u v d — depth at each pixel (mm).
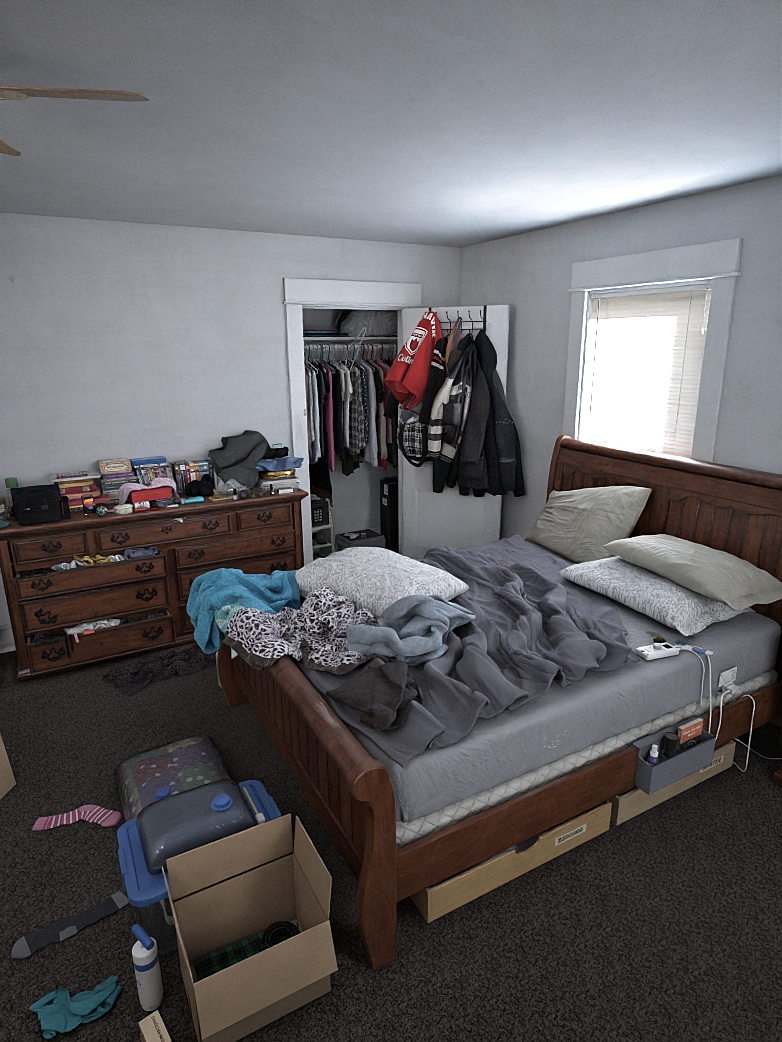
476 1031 1706
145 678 3496
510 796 2094
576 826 2238
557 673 2188
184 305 3879
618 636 2494
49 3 1297
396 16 1361
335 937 1980
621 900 2102
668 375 3343
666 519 3278
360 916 1802
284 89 1748
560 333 3953
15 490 3403
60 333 3595
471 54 1544
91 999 1761
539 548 3741
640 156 2412
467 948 1940
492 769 2022
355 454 4967
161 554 3610
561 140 2212
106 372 3757
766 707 2693
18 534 3318
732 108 1917
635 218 3362
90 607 3541
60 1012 1743
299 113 1932
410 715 1962
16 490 3405
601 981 1837
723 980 1837
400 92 1776
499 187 2882
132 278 3706
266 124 2027
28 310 3495
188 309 3895
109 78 1666
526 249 4113
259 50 1514
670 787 2485
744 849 2308
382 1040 1686
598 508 3448
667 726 2455
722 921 2023
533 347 4183
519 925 2015
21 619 3578
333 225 3785
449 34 1442
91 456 3825
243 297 4038
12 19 1360
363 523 5705
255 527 3960
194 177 2666
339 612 2531
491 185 2844
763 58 1577
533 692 2147
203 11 1334
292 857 1973
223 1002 1592
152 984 1742
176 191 2909
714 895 2118
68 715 3177
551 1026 1717
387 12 1344
